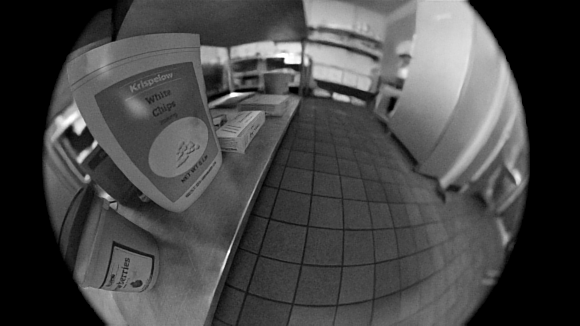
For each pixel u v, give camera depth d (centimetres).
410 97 59.4
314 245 35.3
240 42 68.8
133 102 5.7
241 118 42.1
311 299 19.7
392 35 79.5
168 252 11.2
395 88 109.3
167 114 11.6
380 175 62.1
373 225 38.8
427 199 43.0
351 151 79.7
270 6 21.2
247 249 33.1
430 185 52.1
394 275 19.1
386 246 30.0
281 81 77.2
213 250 14.7
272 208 47.2
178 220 17.2
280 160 69.1
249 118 41.9
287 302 19.3
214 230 17.7
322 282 24.3
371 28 102.2
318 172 63.1
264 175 31.8
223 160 32.7
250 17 29.1
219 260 13.6
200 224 18.0
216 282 10.4
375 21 83.9
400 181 57.6
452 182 37.1
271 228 40.3
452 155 34.4
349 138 94.5
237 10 20.6
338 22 119.2
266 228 40.4
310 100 192.4
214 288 9.4
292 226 41.3
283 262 30.6
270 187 55.2
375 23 88.0
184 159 17.0
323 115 133.0
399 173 63.6
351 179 59.7
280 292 22.0
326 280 24.7
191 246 14.0
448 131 28.4
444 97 23.3
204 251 14.1
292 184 56.7
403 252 25.2
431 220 31.1
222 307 14.5
